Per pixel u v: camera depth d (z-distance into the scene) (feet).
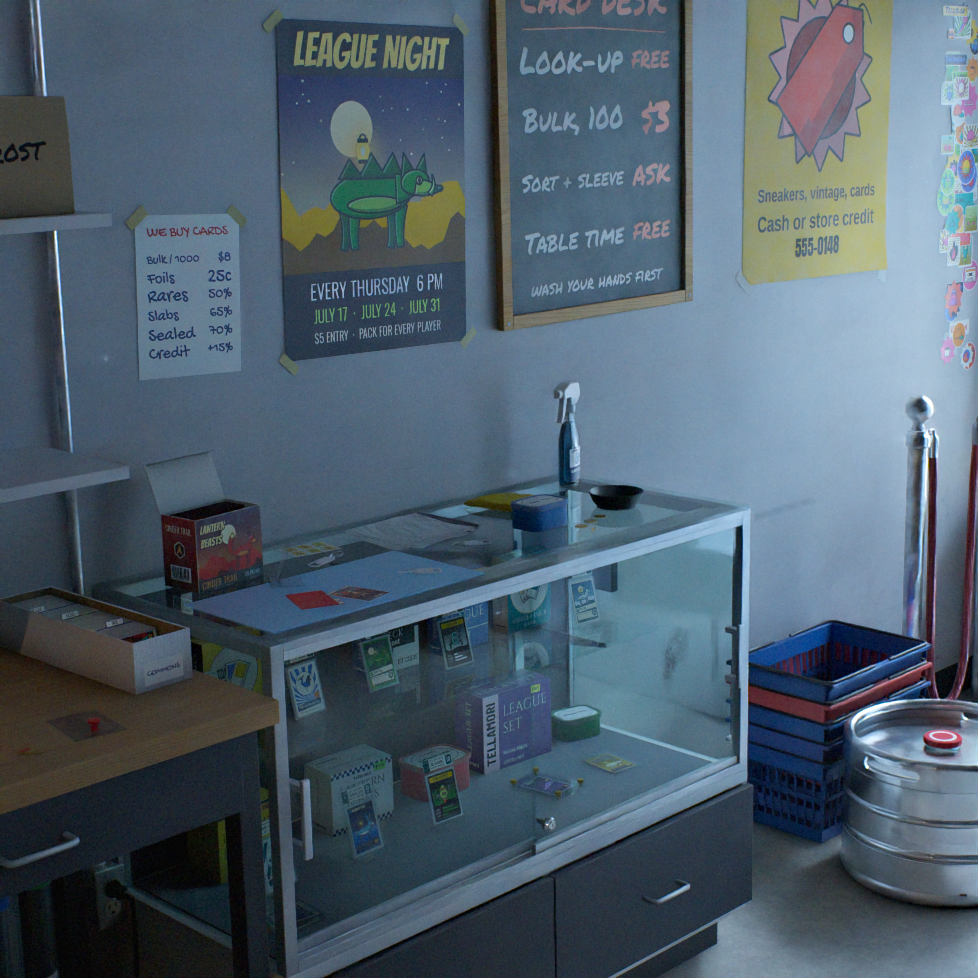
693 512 11.305
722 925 12.267
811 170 13.984
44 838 7.477
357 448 10.984
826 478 14.769
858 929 12.165
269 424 10.461
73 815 7.566
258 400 10.377
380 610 9.189
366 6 10.537
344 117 10.527
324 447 10.791
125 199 9.536
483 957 9.962
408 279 11.078
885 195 14.794
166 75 9.610
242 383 10.275
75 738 7.799
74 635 8.648
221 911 9.731
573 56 11.821
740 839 11.633
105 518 9.734
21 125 8.080
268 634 8.825
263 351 10.352
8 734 7.867
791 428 14.303
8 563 9.340
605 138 12.163
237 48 9.917
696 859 11.308
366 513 11.116
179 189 9.774
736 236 13.425
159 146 9.642
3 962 9.025
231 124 9.961
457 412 11.564
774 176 13.650
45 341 9.310
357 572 9.819
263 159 10.155
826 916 12.369
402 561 10.035
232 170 10.011
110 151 9.428
